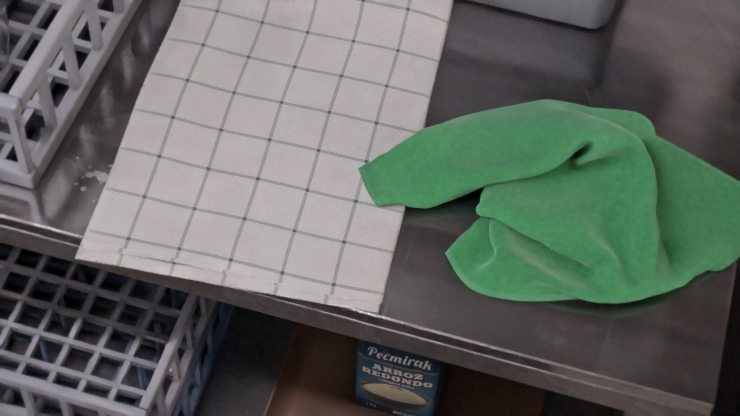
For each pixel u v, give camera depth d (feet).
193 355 5.288
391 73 3.875
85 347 5.285
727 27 4.053
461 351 3.465
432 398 5.342
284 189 3.634
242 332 5.789
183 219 3.563
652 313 3.486
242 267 3.483
